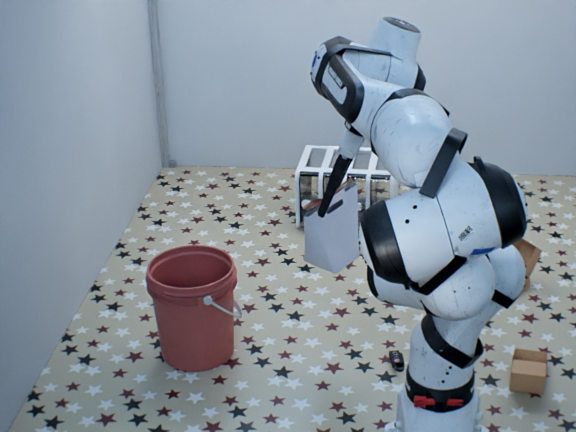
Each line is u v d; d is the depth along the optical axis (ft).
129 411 5.667
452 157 3.875
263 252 7.463
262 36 8.419
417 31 5.111
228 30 8.432
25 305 5.765
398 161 3.926
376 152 4.195
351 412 5.627
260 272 7.180
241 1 8.306
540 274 7.036
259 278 7.099
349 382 5.901
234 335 6.411
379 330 6.426
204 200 8.341
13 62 5.492
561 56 8.173
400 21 5.176
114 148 7.516
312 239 5.662
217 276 6.239
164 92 8.753
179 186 8.619
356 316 6.593
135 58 8.014
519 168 8.661
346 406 5.681
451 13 8.133
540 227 7.724
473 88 8.394
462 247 3.802
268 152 8.886
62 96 6.327
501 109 8.444
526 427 5.433
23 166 5.698
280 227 7.843
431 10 8.143
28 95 5.740
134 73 8.001
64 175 6.412
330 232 5.734
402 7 8.163
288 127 8.758
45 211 6.078
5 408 5.455
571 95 8.310
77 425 5.543
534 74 8.271
